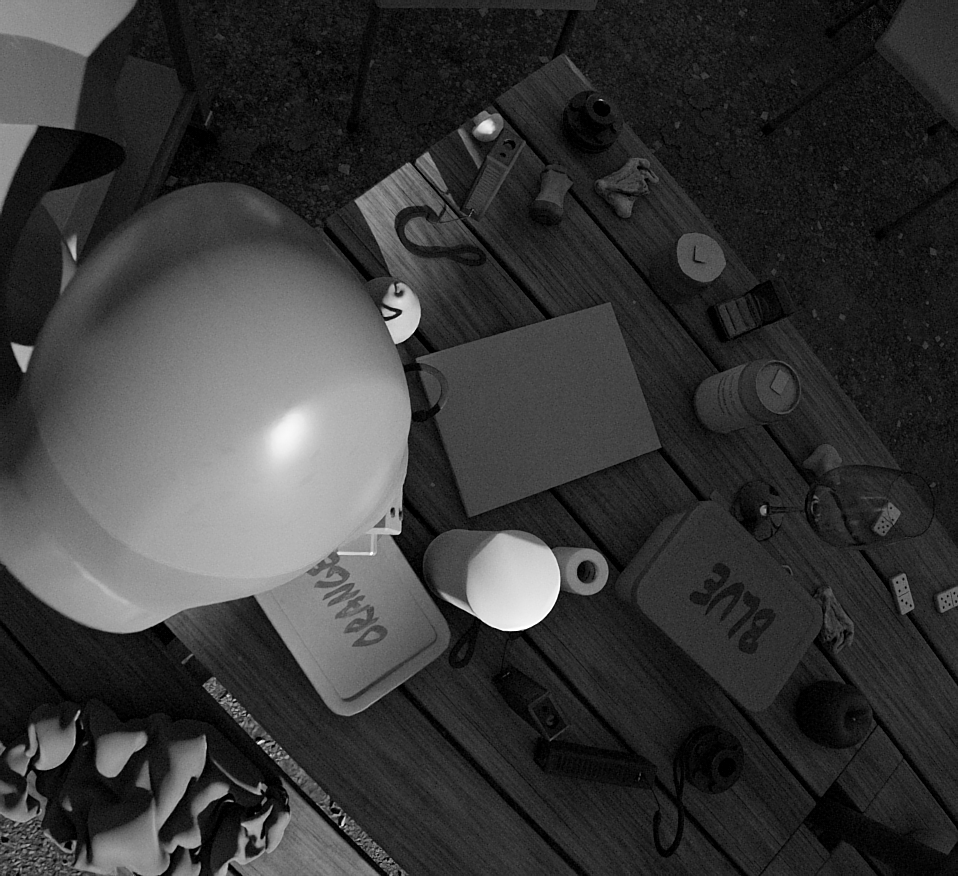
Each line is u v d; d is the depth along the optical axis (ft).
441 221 2.472
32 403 0.707
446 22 5.291
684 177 5.607
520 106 2.599
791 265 5.749
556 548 2.395
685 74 5.744
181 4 3.382
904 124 6.295
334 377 0.646
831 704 2.403
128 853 2.626
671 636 2.209
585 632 2.417
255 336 0.613
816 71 6.106
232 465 0.635
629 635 2.452
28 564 0.721
